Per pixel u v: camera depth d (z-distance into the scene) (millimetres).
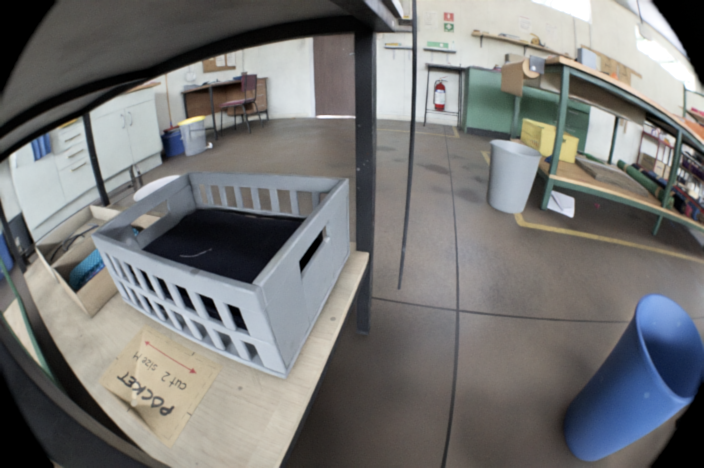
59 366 449
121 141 1827
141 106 1939
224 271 386
